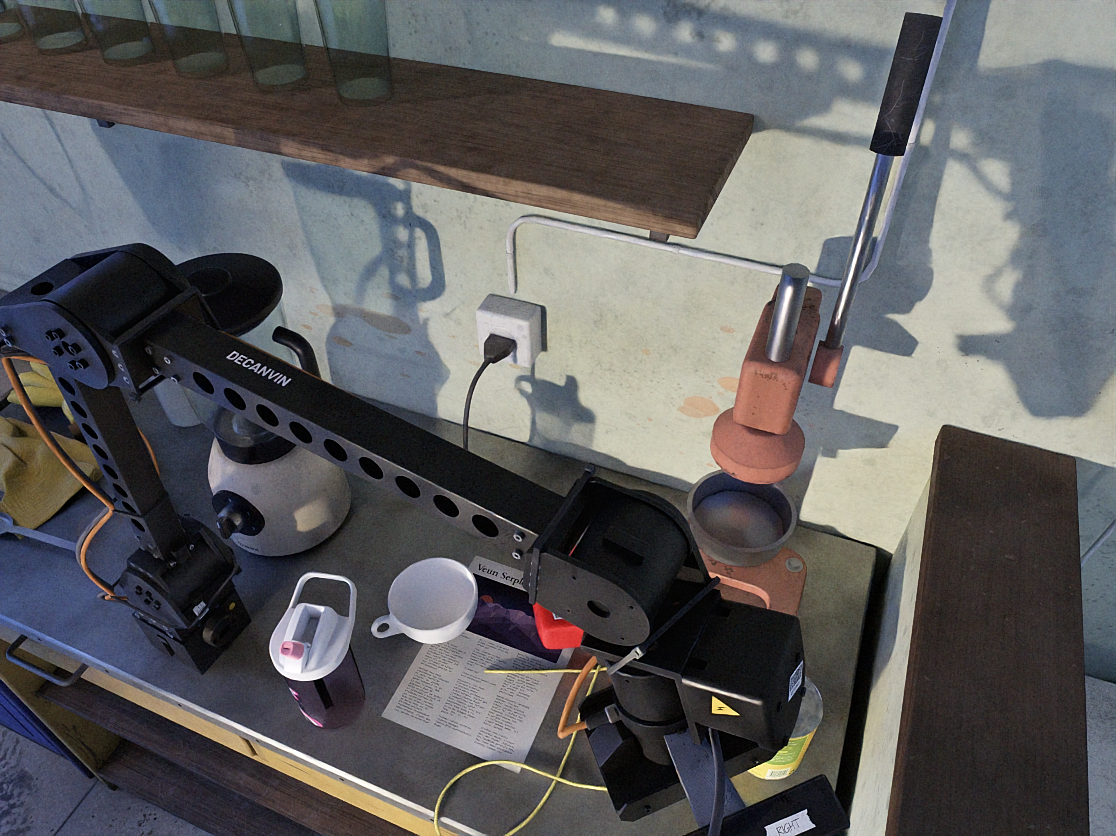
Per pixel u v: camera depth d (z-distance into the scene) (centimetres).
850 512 105.7
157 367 55.3
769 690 43.4
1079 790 62.5
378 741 89.6
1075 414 84.2
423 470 48.3
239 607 97.3
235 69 85.5
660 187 66.8
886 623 96.9
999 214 74.1
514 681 94.5
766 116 76.5
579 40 78.6
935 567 77.5
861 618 99.9
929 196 75.5
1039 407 85.3
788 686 46.2
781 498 86.8
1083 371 80.8
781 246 84.7
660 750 52.8
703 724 47.2
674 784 51.7
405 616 98.6
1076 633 72.2
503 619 100.3
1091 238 72.2
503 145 72.3
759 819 45.1
